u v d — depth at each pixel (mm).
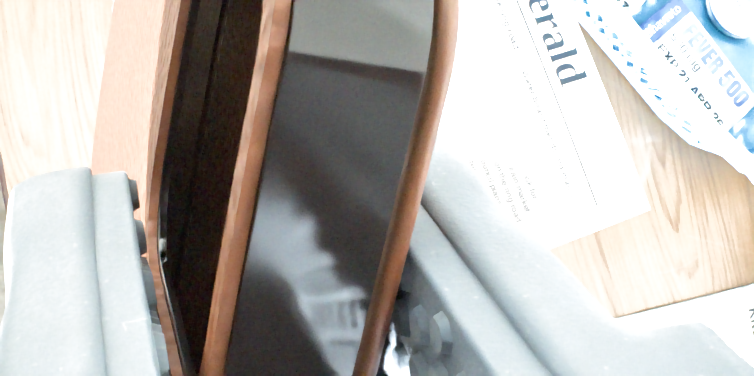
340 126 61
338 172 62
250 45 113
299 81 59
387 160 63
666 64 486
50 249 69
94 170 194
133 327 60
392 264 67
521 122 542
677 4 566
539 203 535
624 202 545
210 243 123
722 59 566
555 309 60
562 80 551
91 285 64
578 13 548
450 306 62
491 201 77
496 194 531
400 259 67
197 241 132
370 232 65
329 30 59
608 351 56
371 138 62
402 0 61
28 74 496
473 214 73
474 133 535
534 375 55
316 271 65
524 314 60
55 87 498
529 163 538
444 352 62
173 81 101
